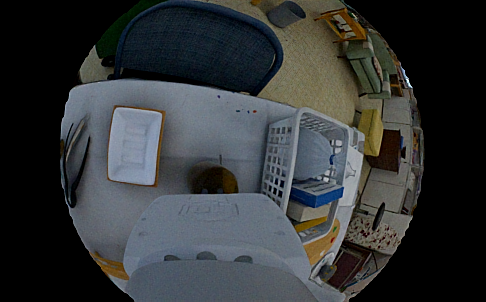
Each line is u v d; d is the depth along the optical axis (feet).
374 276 3.453
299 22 4.426
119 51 0.866
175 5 0.689
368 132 5.106
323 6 5.286
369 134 5.007
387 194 5.821
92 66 1.984
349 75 5.955
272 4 3.872
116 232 0.836
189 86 1.007
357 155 2.010
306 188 1.100
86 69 1.865
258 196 0.469
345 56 5.150
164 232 0.241
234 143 1.185
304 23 4.541
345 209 2.059
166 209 0.347
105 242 0.773
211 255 0.192
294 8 3.446
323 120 1.080
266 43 1.142
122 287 0.742
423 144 4.200
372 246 4.624
